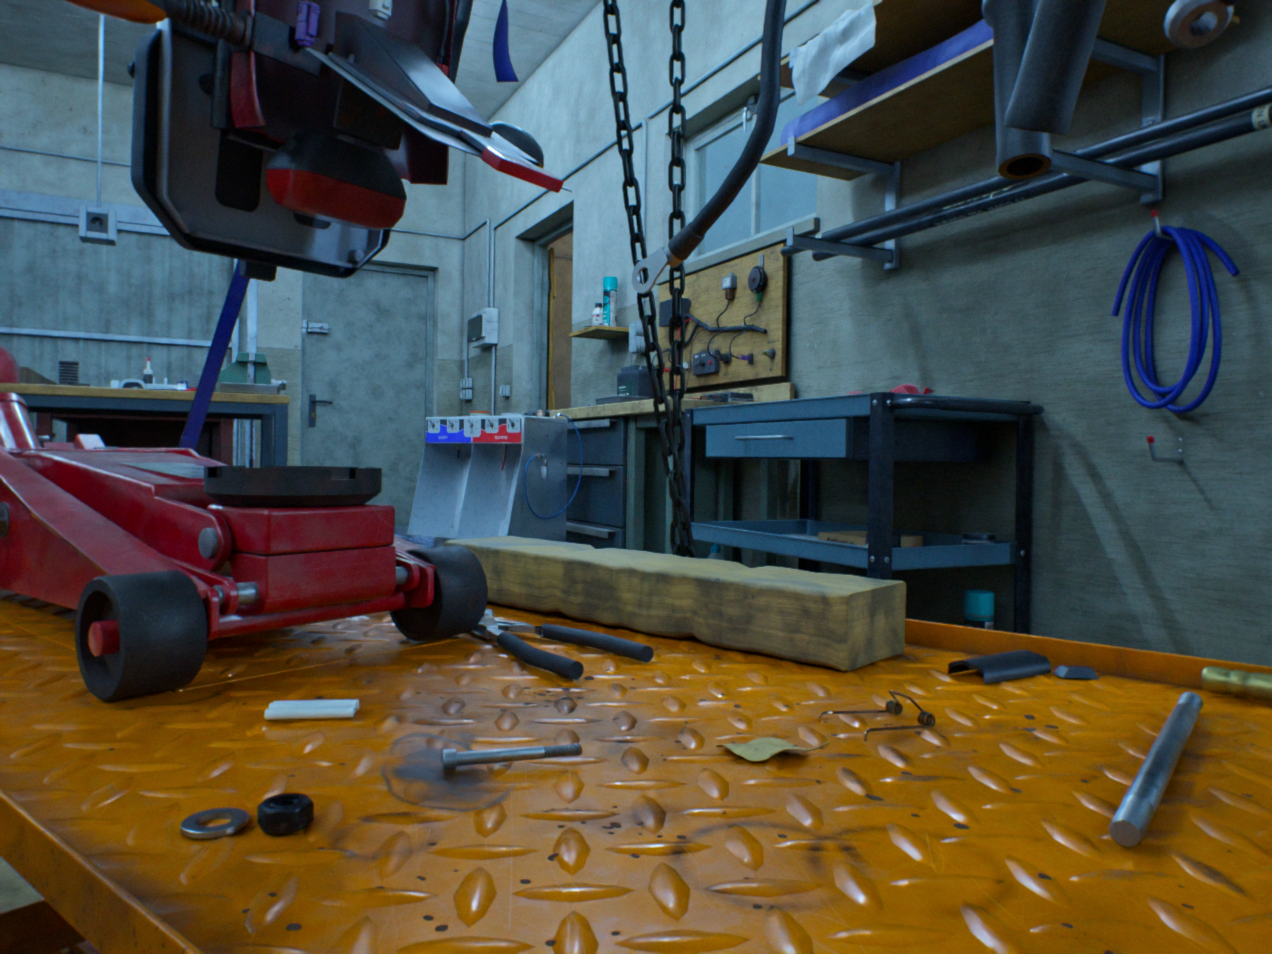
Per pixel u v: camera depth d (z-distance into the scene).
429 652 0.660
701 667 0.621
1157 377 1.820
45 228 5.177
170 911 0.281
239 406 2.459
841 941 0.270
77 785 0.387
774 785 0.399
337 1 0.915
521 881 0.305
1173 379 1.791
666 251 0.311
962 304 2.277
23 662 0.609
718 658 0.655
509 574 0.841
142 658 0.499
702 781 0.402
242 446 5.653
